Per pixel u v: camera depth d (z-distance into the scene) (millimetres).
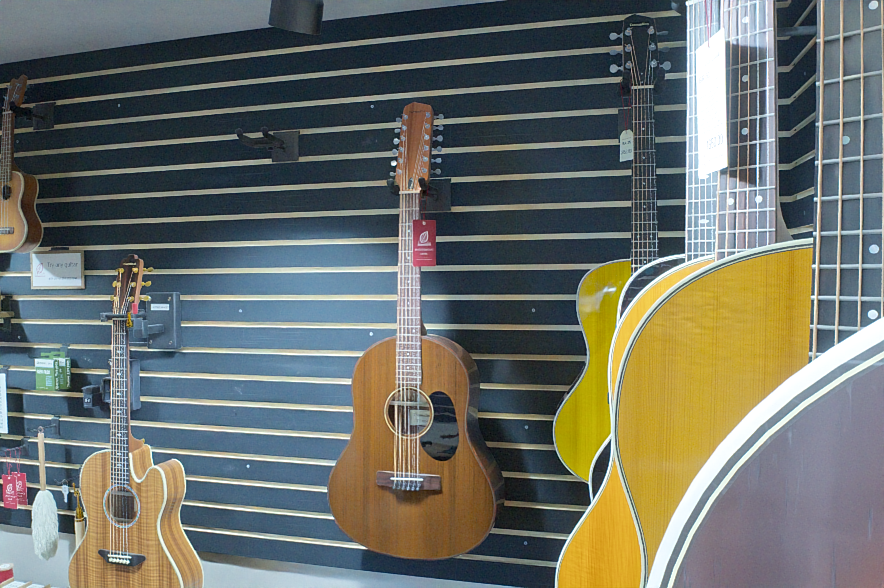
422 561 1754
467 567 1724
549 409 1660
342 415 1799
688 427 369
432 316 1729
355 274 1778
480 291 1696
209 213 1883
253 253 1852
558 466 1659
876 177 298
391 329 1757
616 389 403
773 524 92
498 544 1702
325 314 1803
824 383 88
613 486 683
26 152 2045
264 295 1862
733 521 97
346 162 1776
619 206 1606
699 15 900
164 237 1923
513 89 1661
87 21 1740
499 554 1702
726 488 98
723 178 600
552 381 1657
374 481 1509
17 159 2052
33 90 2030
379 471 1502
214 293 1886
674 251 1576
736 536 96
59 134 2008
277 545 1860
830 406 87
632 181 1344
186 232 1904
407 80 1728
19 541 2119
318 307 1807
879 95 298
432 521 1468
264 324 1865
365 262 1770
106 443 2012
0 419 2041
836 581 86
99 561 1748
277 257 1834
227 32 1855
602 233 1630
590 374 1360
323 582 1849
